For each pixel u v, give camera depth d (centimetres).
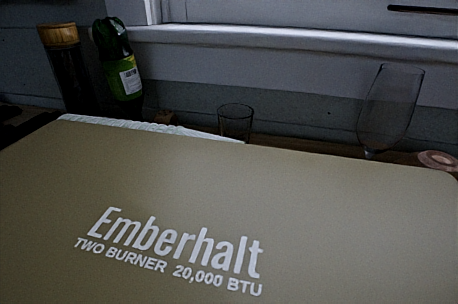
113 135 31.3
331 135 51.4
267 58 44.4
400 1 39.4
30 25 53.8
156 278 15.7
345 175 24.9
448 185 23.5
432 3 38.4
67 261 16.5
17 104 65.8
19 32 55.6
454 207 21.0
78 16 49.9
